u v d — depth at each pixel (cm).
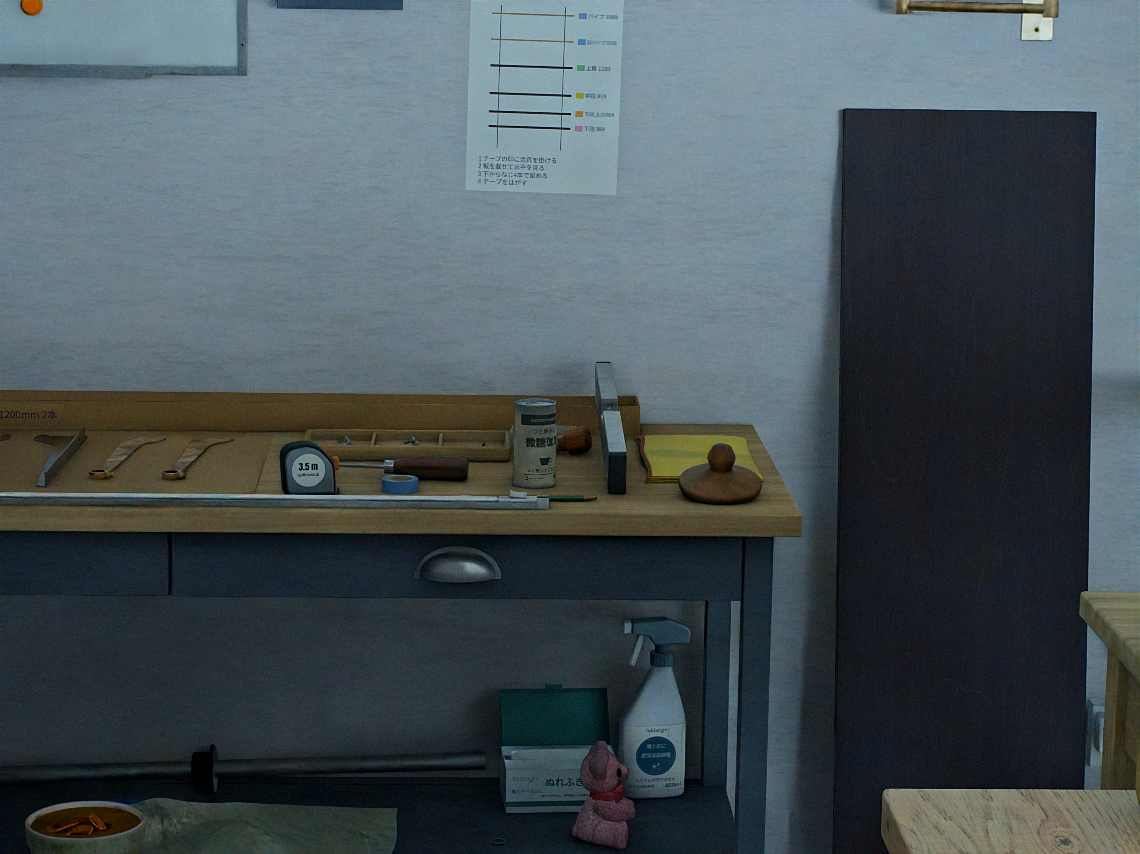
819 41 359.0
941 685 362.1
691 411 367.8
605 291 364.3
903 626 361.6
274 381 365.2
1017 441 361.1
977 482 361.2
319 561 309.7
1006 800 156.4
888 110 358.8
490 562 309.9
